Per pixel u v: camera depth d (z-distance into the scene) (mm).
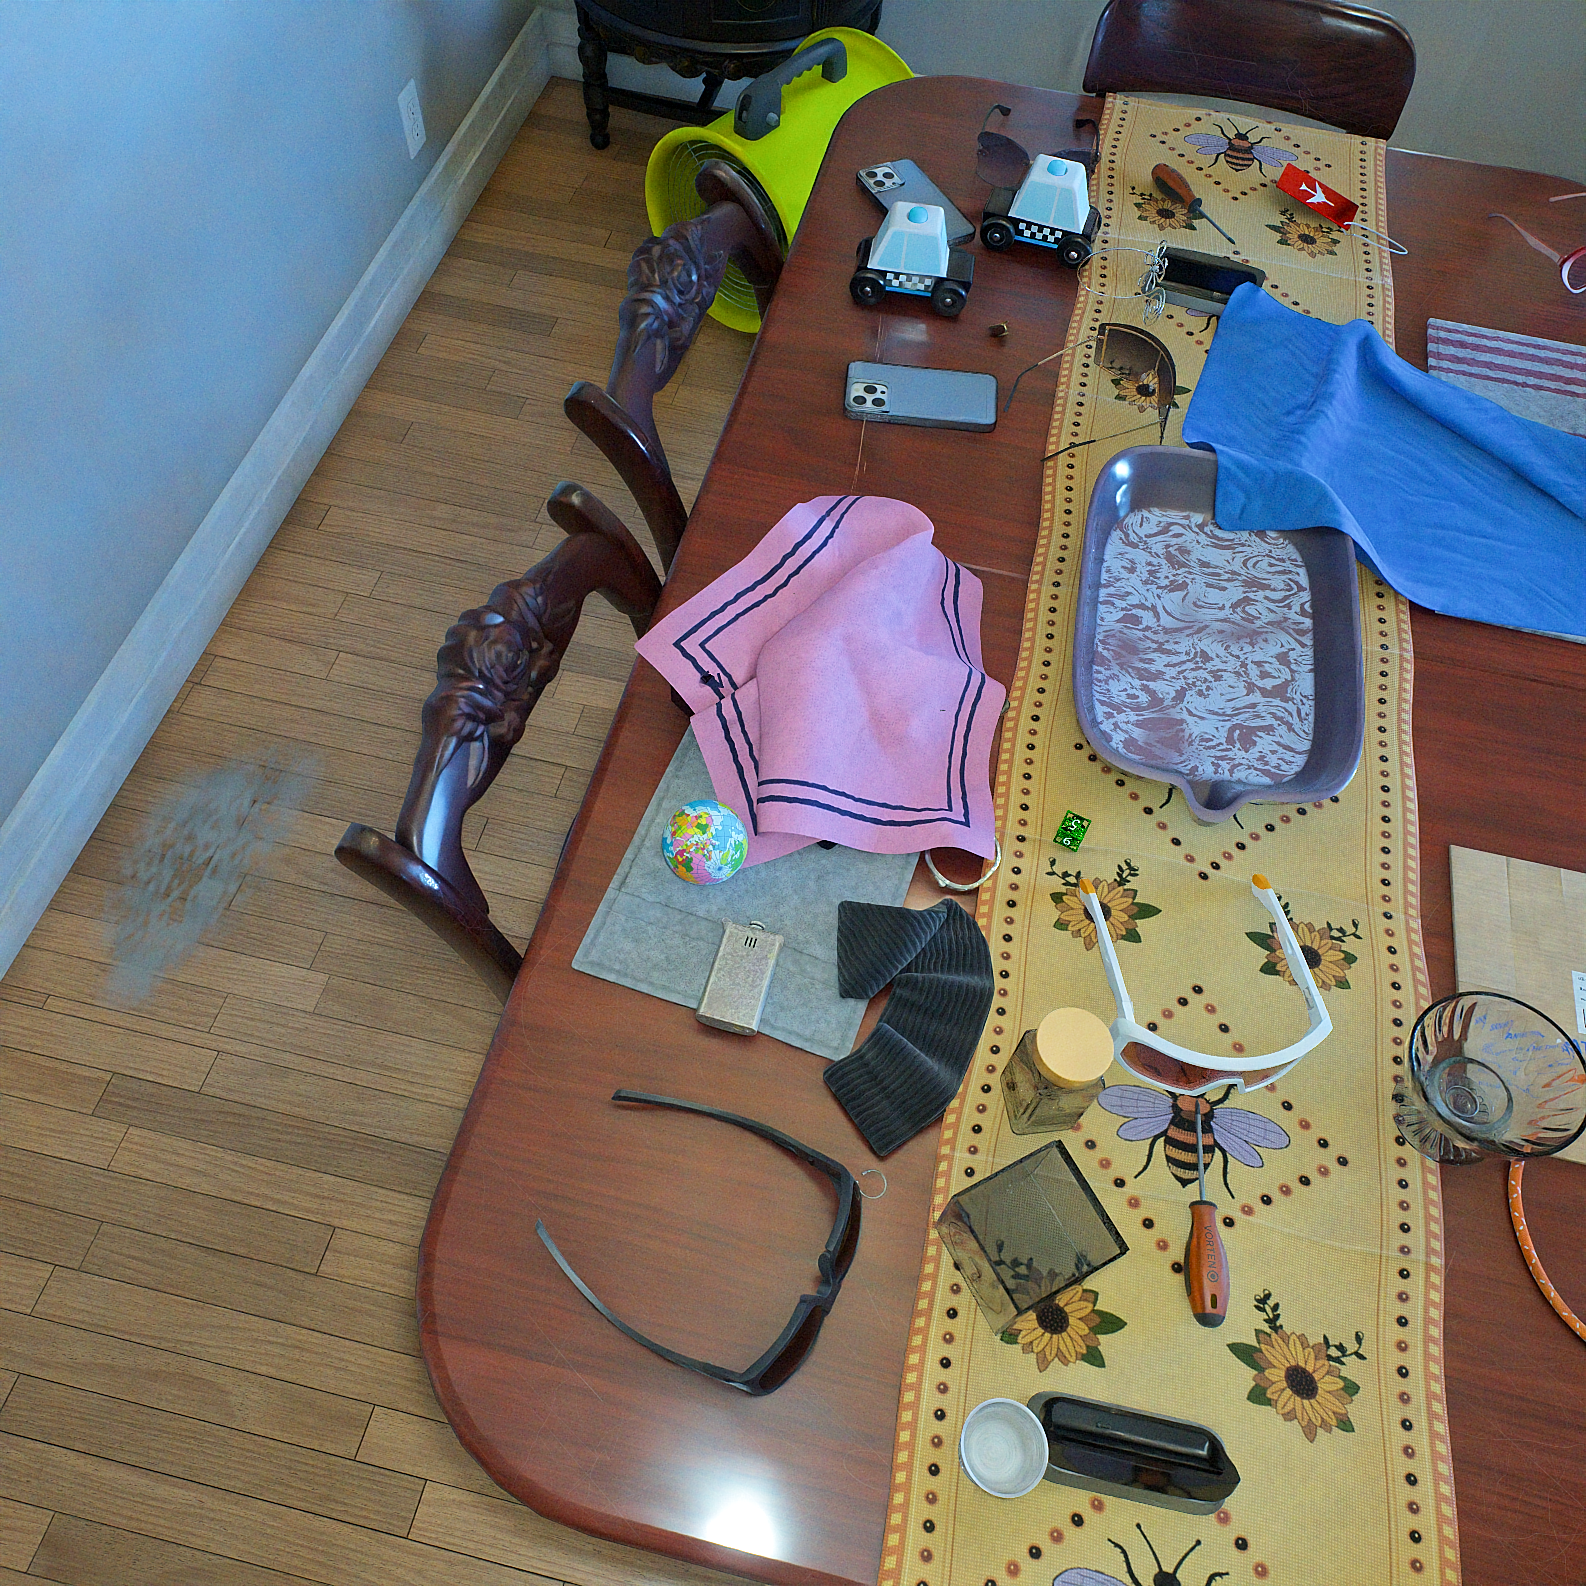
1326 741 1022
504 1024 890
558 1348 782
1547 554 1168
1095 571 1108
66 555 1658
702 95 2608
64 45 1474
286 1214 1545
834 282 1332
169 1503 1382
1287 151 1495
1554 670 1105
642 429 1159
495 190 2618
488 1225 817
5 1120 1585
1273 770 1022
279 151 1930
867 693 977
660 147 2149
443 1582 1356
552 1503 739
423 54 2302
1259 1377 793
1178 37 1530
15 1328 1464
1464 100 2495
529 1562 1369
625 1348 784
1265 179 1464
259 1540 1368
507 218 2572
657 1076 874
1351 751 984
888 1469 757
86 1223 1526
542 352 2371
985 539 1152
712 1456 755
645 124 2767
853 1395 776
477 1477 1408
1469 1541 753
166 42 1639
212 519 1943
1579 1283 834
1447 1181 865
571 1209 825
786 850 960
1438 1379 797
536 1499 741
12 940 1684
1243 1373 793
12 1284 1488
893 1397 777
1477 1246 843
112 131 1578
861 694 977
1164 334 1312
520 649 973
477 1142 845
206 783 1850
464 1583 1356
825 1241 823
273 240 1963
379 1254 1524
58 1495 1381
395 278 2343
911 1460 758
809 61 2099
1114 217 1411
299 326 2088
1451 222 1439
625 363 1153
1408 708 1072
